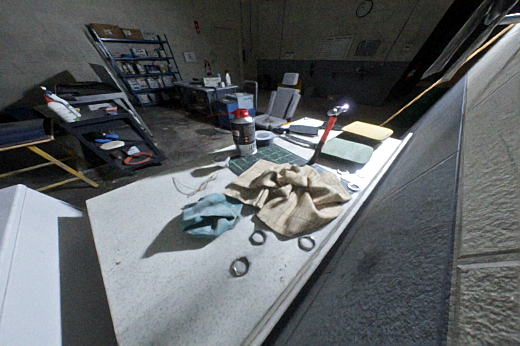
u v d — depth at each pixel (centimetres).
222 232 36.3
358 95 423.7
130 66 343.9
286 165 57.6
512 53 36.0
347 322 11.6
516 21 37.9
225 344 23.3
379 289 11.5
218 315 25.9
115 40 319.3
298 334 16.4
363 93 413.3
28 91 290.0
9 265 28.0
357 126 77.7
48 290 30.1
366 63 372.5
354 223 34.7
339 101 457.5
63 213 49.3
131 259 33.0
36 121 127.7
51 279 32.0
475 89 39.0
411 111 265.7
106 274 30.7
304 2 380.8
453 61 436.2
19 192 41.6
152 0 320.4
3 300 24.2
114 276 30.4
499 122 16.1
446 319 6.7
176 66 383.3
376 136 68.6
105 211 43.1
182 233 37.8
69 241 43.0
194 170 58.6
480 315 5.9
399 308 8.9
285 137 80.2
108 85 248.8
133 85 362.1
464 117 27.9
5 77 266.3
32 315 25.5
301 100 467.6
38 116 303.0
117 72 350.6
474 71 72.8
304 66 472.3
